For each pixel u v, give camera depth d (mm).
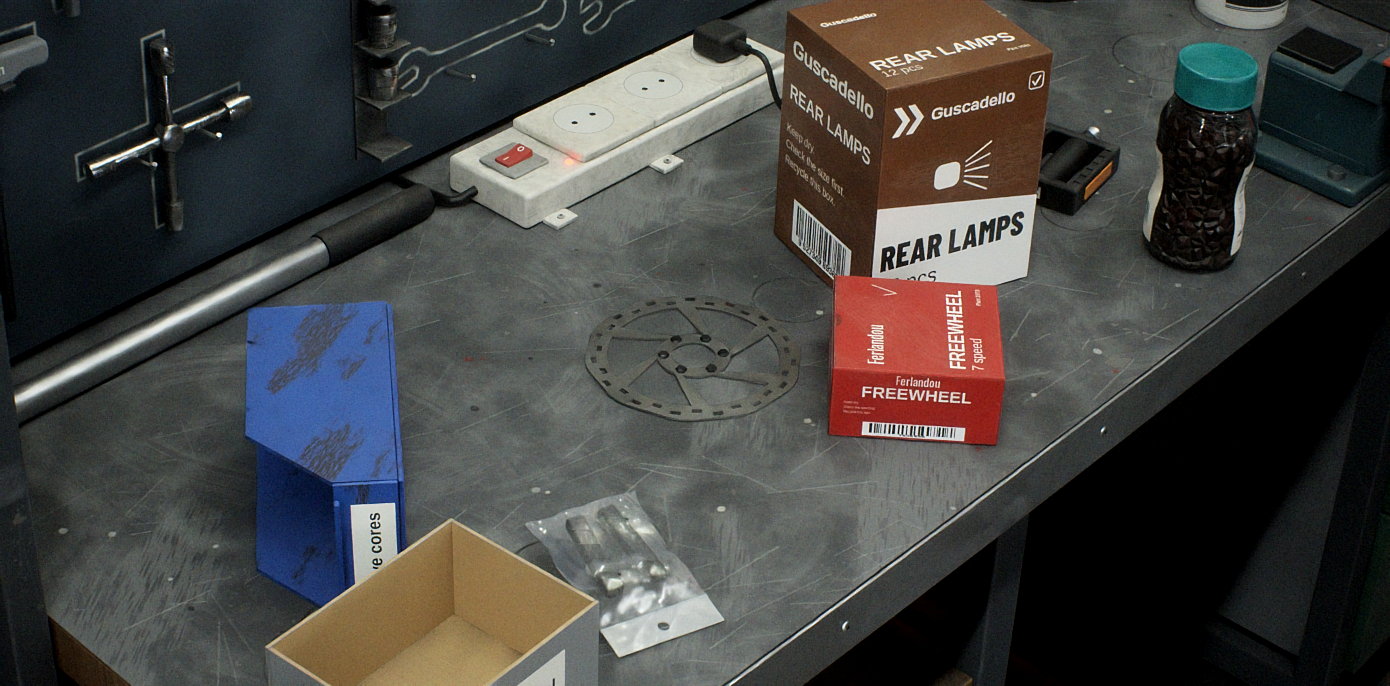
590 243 1886
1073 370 1766
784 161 1862
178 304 1750
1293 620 2576
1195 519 2622
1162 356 1786
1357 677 2779
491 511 1601
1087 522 2738
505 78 2006
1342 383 2413
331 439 1479
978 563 1768
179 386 1705
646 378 1736
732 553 1574
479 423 1683
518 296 1819
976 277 1841
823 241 1837
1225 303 1851
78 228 1707
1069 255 1900
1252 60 1828
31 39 1588
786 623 1518
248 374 1533
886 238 1774
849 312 1714
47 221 1682
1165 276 1880
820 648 1537
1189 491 2613
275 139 1828
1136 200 1977
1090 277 1874
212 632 1486
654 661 1483
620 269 1856
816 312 1817
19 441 1407
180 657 1465
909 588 1600
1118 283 1868
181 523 1575
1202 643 2638
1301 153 2025
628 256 1872
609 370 1739
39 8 1601
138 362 1721
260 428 1486
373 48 1842
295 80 1820
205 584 1525
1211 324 1825
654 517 1603
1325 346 2411
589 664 1428
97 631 1481
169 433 1658
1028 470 1670
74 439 1647
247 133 1802
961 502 1629
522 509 1604
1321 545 2511
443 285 1828
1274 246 1926
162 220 1769
